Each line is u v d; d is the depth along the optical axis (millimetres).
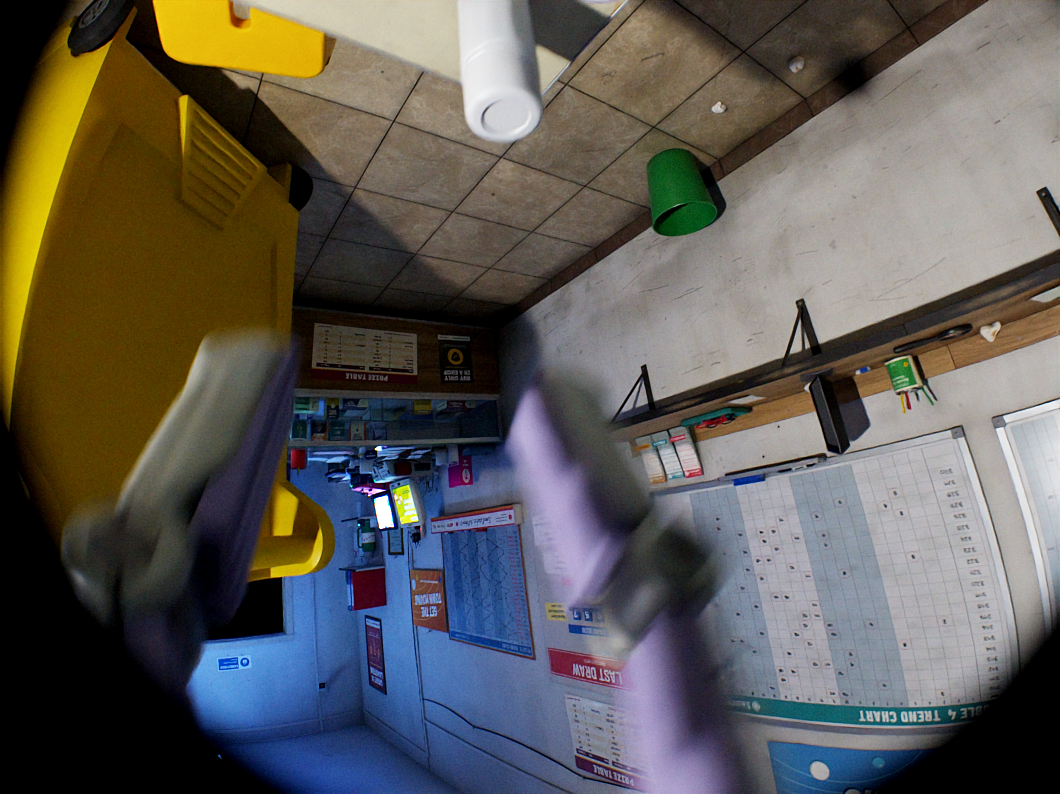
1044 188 1187
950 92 1408
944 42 1431
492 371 3155
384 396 2677
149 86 1049
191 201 1146
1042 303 1079
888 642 1301
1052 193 1176
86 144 860
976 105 1347
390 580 4139
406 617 3808
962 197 1358
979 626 1130
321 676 4283
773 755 1477
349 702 4317
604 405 85
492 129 430
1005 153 1277
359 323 2753
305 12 472
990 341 1170
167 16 706
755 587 1658
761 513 1691
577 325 2648
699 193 1850
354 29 502
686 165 1913
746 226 1929
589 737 2136
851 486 1475
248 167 1349
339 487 5129
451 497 3464
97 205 894
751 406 1773
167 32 730
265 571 1146
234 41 779
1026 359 1184
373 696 4194
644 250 2341
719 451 1879
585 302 2624
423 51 543
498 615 2819
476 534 3125
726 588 1742
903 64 1529
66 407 752
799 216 1763
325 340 2600
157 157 1065
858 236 1589
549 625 2463
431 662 3400
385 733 3916
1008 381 1210
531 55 421
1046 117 1197
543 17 527
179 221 1120
